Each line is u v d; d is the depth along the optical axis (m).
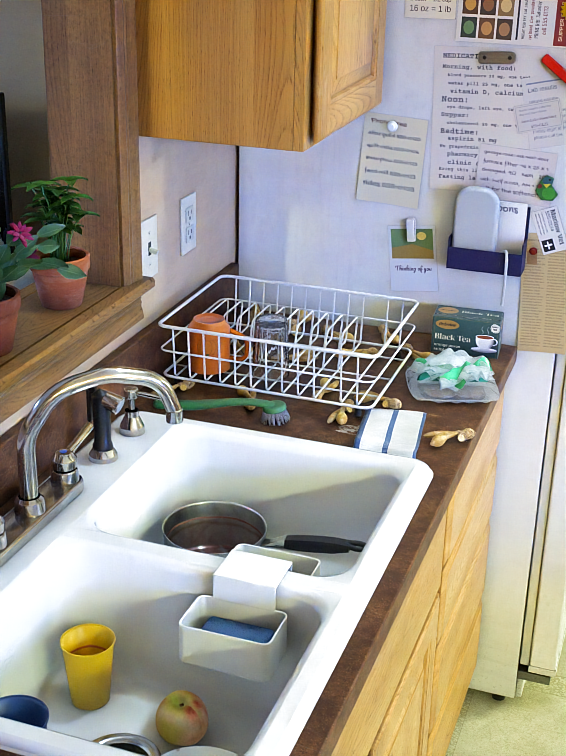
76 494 1.799
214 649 1.561
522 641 2.746
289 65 1.946
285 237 2.565
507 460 2.582
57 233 1.976
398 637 1.733
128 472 1.888
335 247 2.535
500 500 2.622
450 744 2.694
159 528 2.007
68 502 1.778
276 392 2.154
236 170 2.560
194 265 2.419
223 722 1.643
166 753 1.493
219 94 2.005
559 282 2.398
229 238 2.582
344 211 2.498
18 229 1.672
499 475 2.601
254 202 2.559
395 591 1.613
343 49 2.051
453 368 2.184
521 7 2.232
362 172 2.451
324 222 2.522
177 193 2.285
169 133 2.062
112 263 2.095
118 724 1.636
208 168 2.412
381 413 2.131
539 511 2.609
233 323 2.471
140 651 1.713
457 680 2.456
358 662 1.467
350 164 2.456
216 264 2.532
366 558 1.666
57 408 1.917
